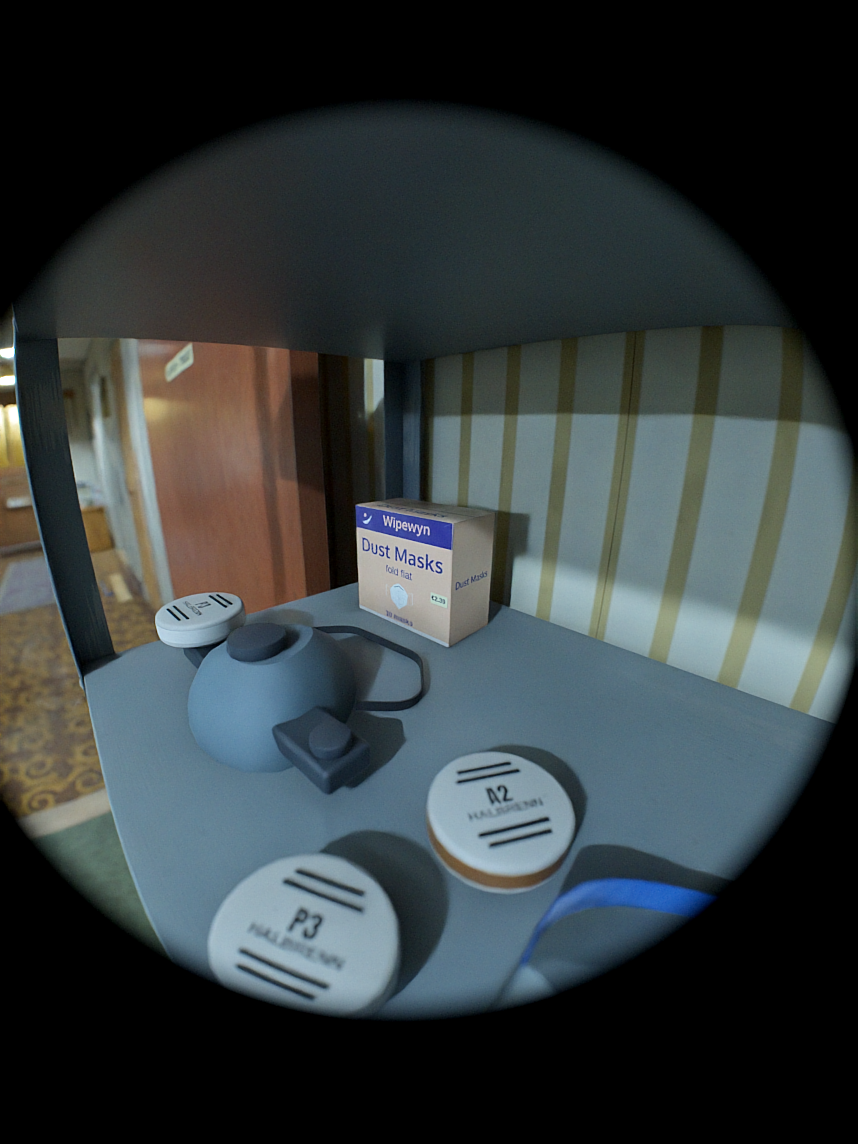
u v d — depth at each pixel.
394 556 0.413
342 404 0.682
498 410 0.461
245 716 0.243
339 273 0.211
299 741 0.230
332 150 0.104
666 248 0.158
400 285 0.232
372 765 0.250
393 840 0.200
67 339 3.428
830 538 0.257
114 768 0.236
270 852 0.191
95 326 0.271
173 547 1.230
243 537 0.724
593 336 0.364
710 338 0.292
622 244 0.162
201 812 0.211
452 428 0.517
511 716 0.294
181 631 0.303
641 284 0.209
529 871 0.156
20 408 0.265
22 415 0.276
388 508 0.417
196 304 0.250
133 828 0.196
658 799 0.215
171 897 0.162
